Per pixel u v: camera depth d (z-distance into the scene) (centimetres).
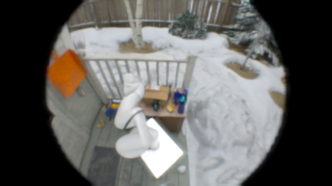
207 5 370.1
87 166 113.3
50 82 82.5
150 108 119.2
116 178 108.9
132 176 112.2
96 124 154.9
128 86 69.0
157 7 383.6
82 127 128.8
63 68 94.5
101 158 122.4
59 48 90.4
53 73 81.9
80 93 125.6
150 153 90.9
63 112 98.7
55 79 84.9
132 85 68.9
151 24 432.2
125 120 46.7
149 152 91.4
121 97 171.0
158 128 107.5
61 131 91.4
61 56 90.0
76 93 121.8
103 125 153.2
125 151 45.7
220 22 413.7
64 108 100.3
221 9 375.5
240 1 341.5
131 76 70.3
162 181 110.2
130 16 297.0
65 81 96.6
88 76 135.1
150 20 416.9
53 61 84.2
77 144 114.3
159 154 90.6
